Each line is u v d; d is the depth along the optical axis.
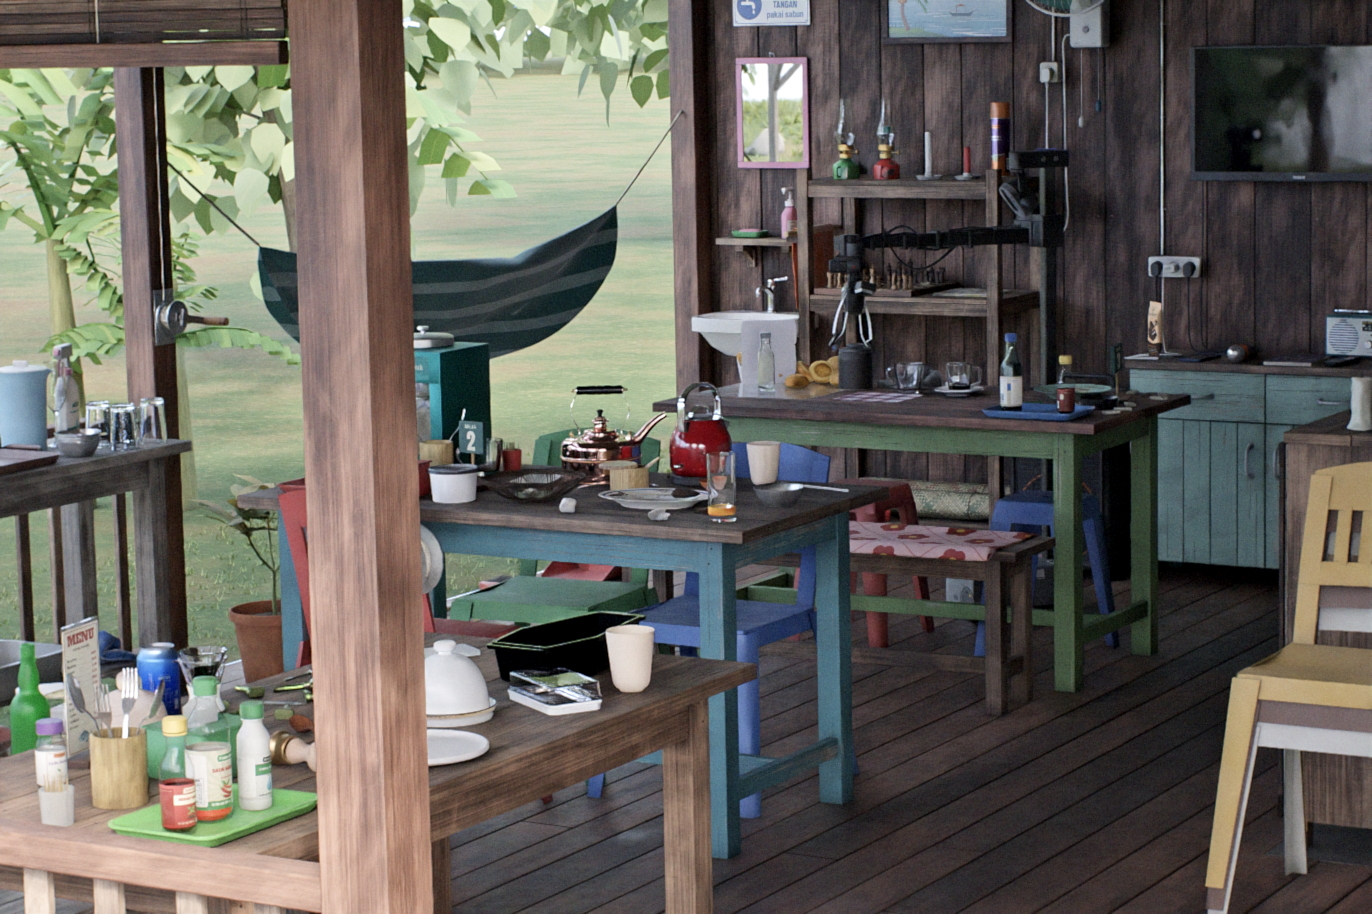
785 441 8.981
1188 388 10.032
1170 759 7.842
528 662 5.283
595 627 5.545
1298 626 6.594
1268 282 10.244
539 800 7.568
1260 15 10.145
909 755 7.946
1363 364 9.863
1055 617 8.622
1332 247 10.121
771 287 11.105
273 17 3.797
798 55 10.995
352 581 3.795
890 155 10.565
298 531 7.279
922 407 8.874
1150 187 10.407
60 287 12.160
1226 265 10.308
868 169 10.914
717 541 6.850
